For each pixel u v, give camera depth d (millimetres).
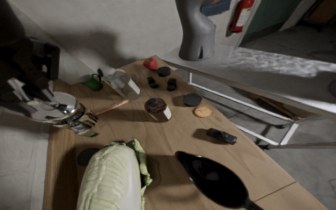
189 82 1398
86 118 241
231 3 1275
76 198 353
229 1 1175
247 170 331
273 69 577
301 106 477
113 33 1099
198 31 563
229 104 1386
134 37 1204
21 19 715
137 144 365
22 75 117
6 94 111
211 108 463
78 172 406
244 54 676
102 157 287
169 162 377
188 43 637
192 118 452
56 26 907
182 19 536
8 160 289
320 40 1747
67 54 1001
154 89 576
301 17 1943
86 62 1246
